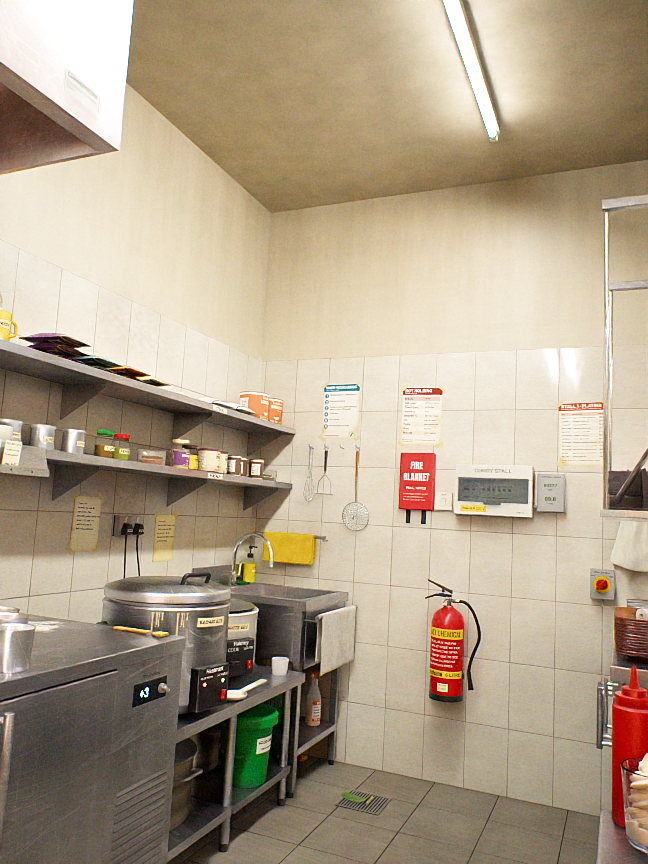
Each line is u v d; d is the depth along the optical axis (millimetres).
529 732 3154
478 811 2987
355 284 3802
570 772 3065
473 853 2606
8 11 1220
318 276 3902
